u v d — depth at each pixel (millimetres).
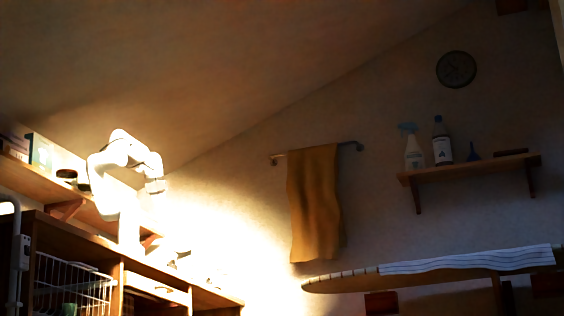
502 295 3302
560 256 3014
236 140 4031
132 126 3588
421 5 3699
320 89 3971
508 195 3489
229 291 3768
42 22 2795
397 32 3818
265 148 3961
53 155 3428
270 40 3449
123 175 3928
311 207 3657
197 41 3246
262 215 3844
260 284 3729
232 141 4037
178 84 3452
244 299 3730
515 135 3569
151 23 3035
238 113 3865
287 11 3319
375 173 3726
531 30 3711
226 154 4023
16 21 2740
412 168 3556
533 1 3756
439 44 3841
